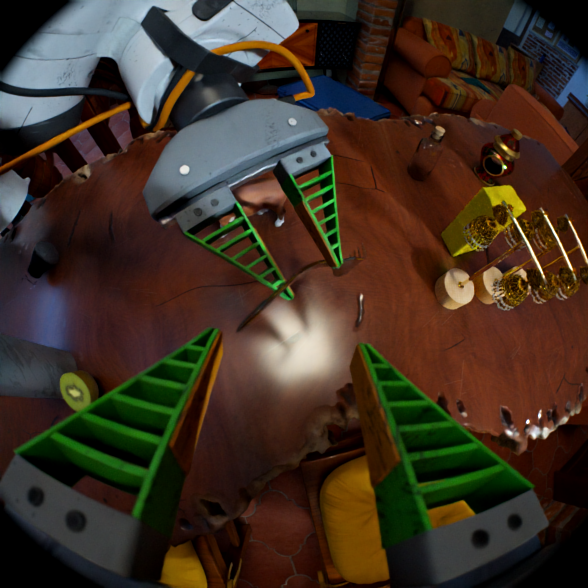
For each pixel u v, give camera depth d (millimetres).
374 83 1490
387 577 326
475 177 393
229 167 131
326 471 494
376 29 1049
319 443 250
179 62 93
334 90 1225
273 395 260
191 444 57
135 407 51
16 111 69
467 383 267
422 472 52
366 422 70
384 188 363
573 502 533
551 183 430
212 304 292
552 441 851
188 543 372
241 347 277
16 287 285
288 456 238
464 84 1215
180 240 321
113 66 380
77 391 212
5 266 299
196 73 114
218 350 86
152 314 285
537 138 734
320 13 1144
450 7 1041
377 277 311
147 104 120
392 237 332
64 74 77
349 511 402
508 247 341
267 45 109
